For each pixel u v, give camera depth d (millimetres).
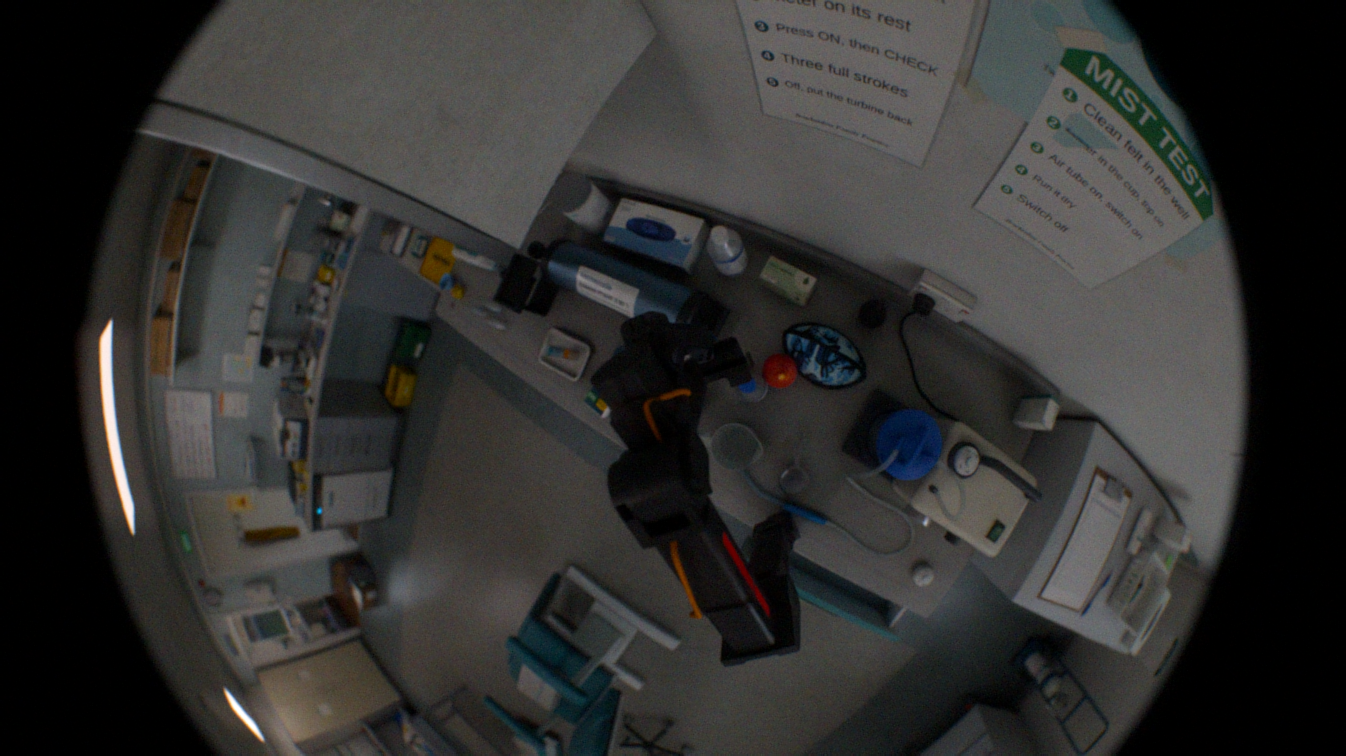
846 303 712
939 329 634
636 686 1696
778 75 287
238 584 1377
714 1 214
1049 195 184
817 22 191
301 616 2674
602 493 1889
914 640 1250
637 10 245
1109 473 354
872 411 633
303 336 1869
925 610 588
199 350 994
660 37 294
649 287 736
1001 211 262
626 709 1758
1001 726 660
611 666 1759
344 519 2183
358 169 153
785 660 1478
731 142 471
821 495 706
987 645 1066
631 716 1730
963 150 232
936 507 480
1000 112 157
